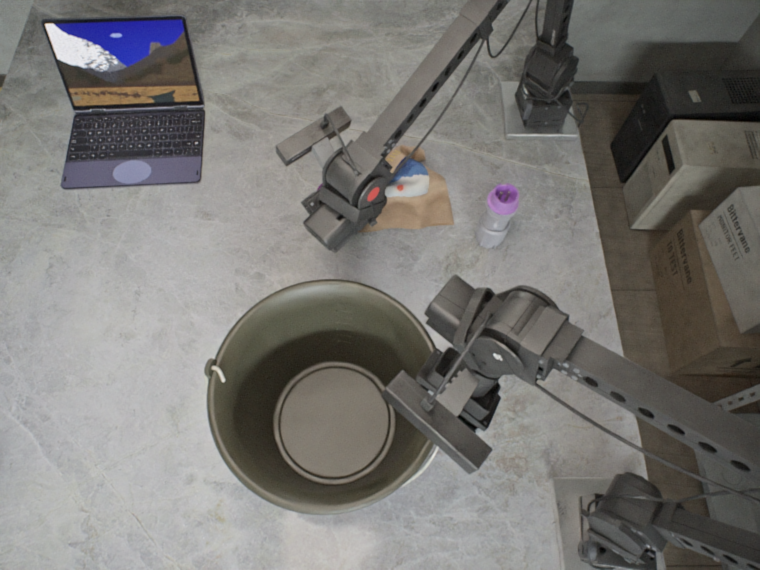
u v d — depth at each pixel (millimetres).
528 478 945
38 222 1131
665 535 702
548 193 1190
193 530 899
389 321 834
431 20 1402
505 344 567
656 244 2088
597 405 1000
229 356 787
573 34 2197
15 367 1004
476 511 921
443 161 1219
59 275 1083
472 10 750
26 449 945
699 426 486
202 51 1339
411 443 759
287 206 1161
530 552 897
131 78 1197
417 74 768
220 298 1070
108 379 999
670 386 509
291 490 723
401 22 1397
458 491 933
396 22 1396
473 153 1230
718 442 476
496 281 1100
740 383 1934
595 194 2253
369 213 817
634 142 2142
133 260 1100
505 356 559
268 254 1113
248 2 1414
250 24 1381
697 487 1786
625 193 2226
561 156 1232
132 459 943
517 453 962
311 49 1351
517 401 1000
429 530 907
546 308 556
